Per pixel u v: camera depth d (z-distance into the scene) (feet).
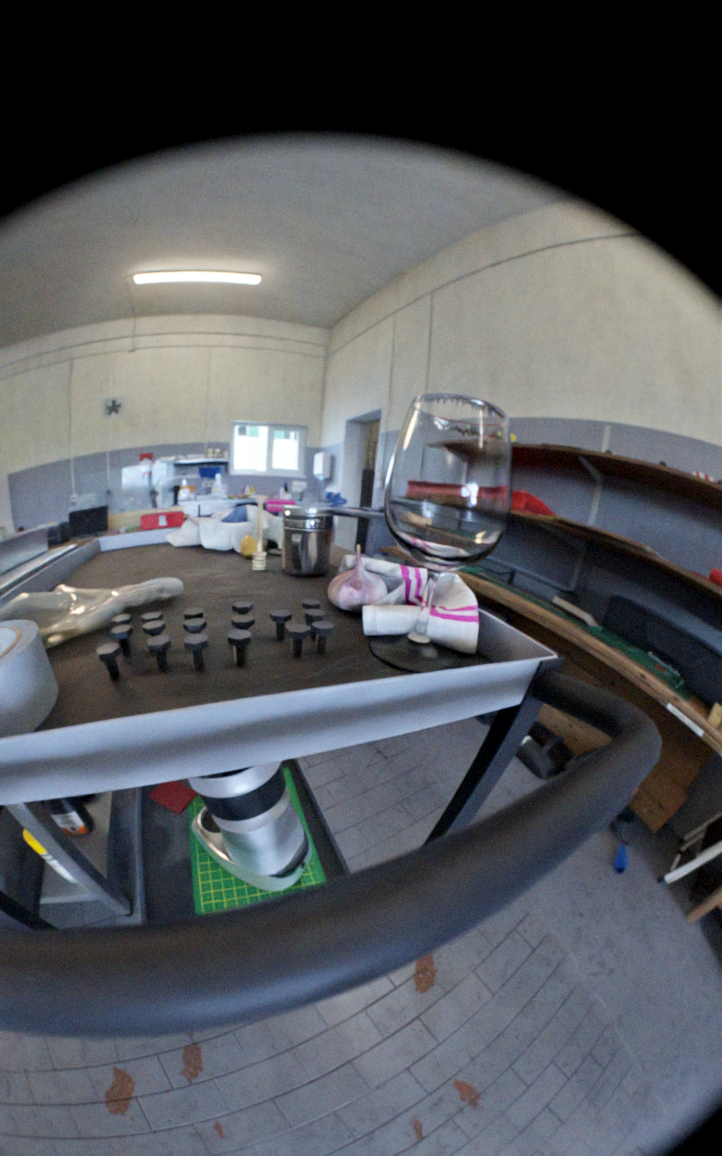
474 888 0.182
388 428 7.872
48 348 5.143
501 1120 0.796
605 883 2.510
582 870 2.714
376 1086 1.271
